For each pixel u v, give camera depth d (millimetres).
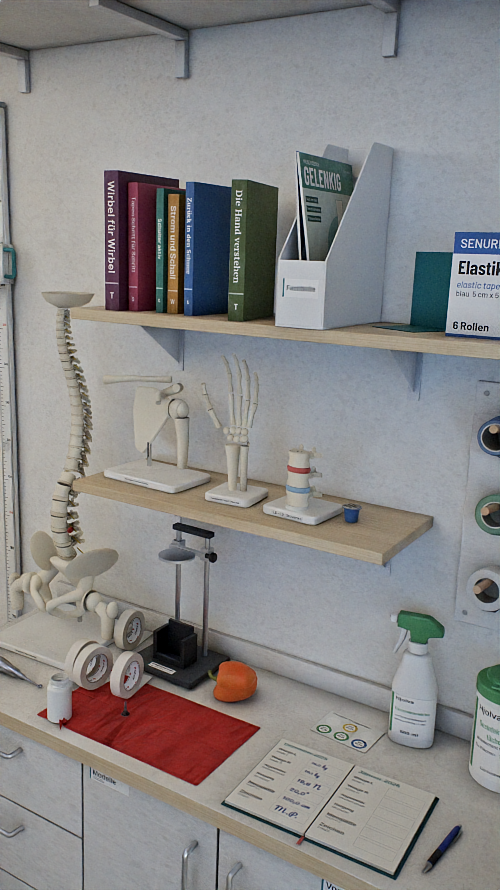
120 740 1547
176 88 1701
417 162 1460
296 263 1339
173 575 1943
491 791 1443
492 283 1240
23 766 1643
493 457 1459
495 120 1379
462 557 1524
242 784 1420
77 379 1843
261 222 1476
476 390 1454
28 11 1574
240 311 1441
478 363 1464
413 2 1417
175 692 1720
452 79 1404
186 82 1686
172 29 1615
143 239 1574
